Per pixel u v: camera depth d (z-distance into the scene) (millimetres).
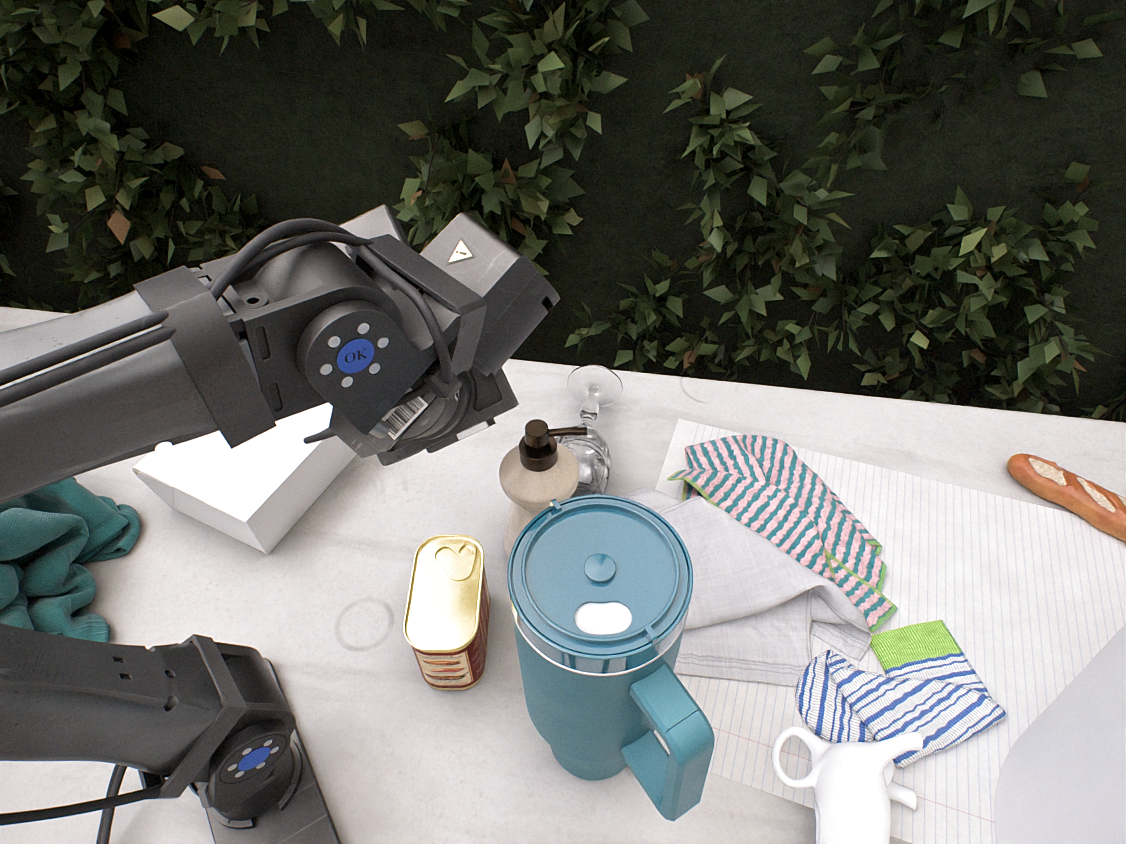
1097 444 779
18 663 343
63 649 374
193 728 420
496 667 620
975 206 940
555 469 592
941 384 1053
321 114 993
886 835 490
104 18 890
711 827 536
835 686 601
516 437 795
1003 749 570
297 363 317
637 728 448
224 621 651
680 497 738
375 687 609
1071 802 431
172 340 277
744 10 817
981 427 797
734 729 583
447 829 537
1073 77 813
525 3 766
